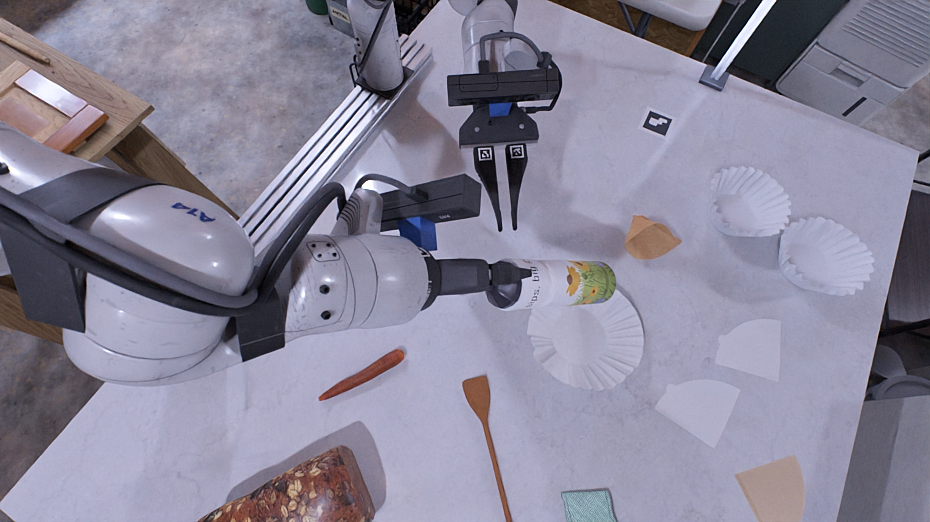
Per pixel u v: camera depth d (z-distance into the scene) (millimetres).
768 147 1028
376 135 1027
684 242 932
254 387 809
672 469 765
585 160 1008
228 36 2198
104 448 767
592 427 790
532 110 558
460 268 374
